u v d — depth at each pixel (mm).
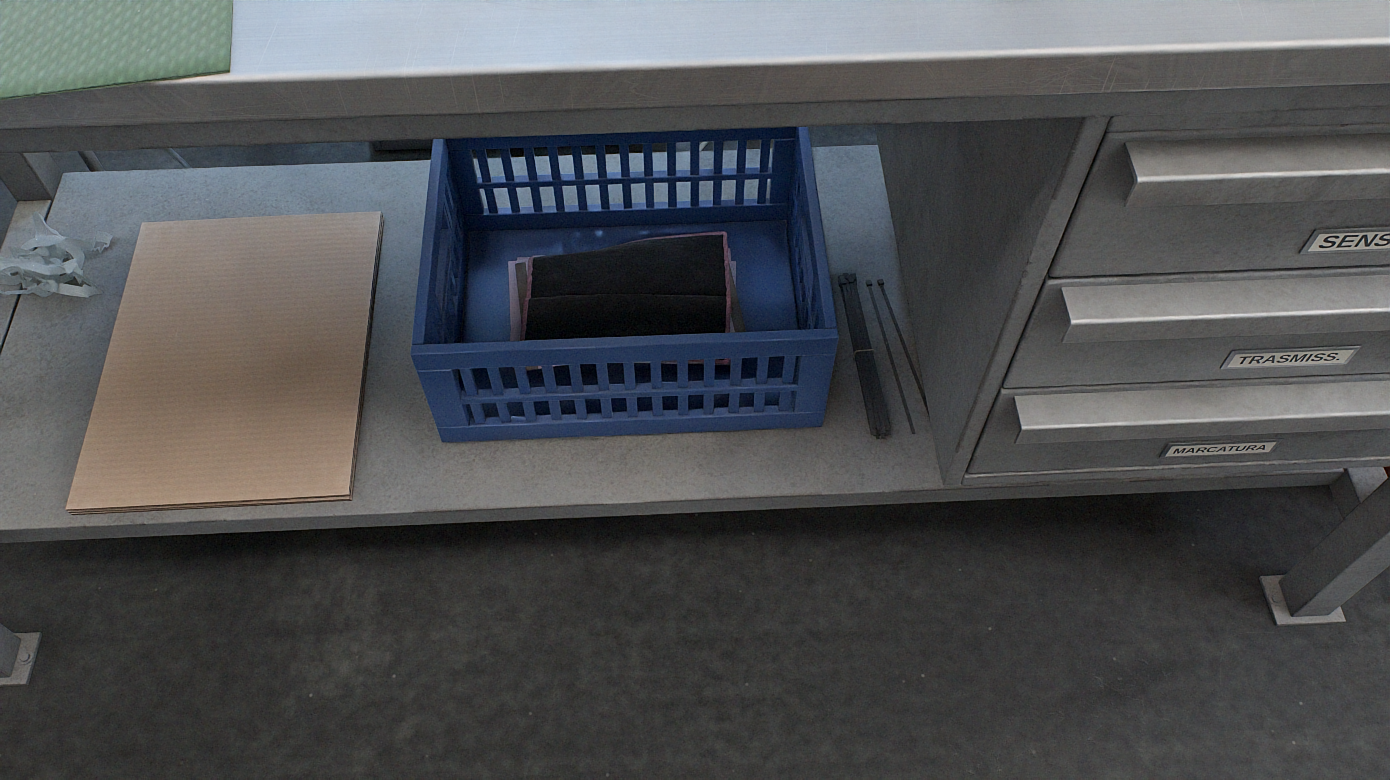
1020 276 768
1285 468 1013
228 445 1185
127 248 1348
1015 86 581
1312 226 735
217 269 1313
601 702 1256
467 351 1062
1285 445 979
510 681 1268
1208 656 1286
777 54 562
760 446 1203
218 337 1261
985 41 568
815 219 1151
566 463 1191
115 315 1295
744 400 1220
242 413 1207
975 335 883
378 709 1251
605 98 574
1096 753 1227
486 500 1167
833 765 1219
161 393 1221
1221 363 866
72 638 1294
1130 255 751
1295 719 1248
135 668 1275
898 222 1146
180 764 1218
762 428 1202
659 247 1277
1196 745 1232
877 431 1204
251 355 1248
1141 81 583
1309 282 779
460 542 1361
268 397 1218
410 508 1162
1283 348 852
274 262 1318
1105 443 961
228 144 621
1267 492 1401
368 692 1261
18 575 1336
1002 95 587
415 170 1418
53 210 1381
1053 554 1354
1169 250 749
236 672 1273
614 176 1292
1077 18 578
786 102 583
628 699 1258
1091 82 582
